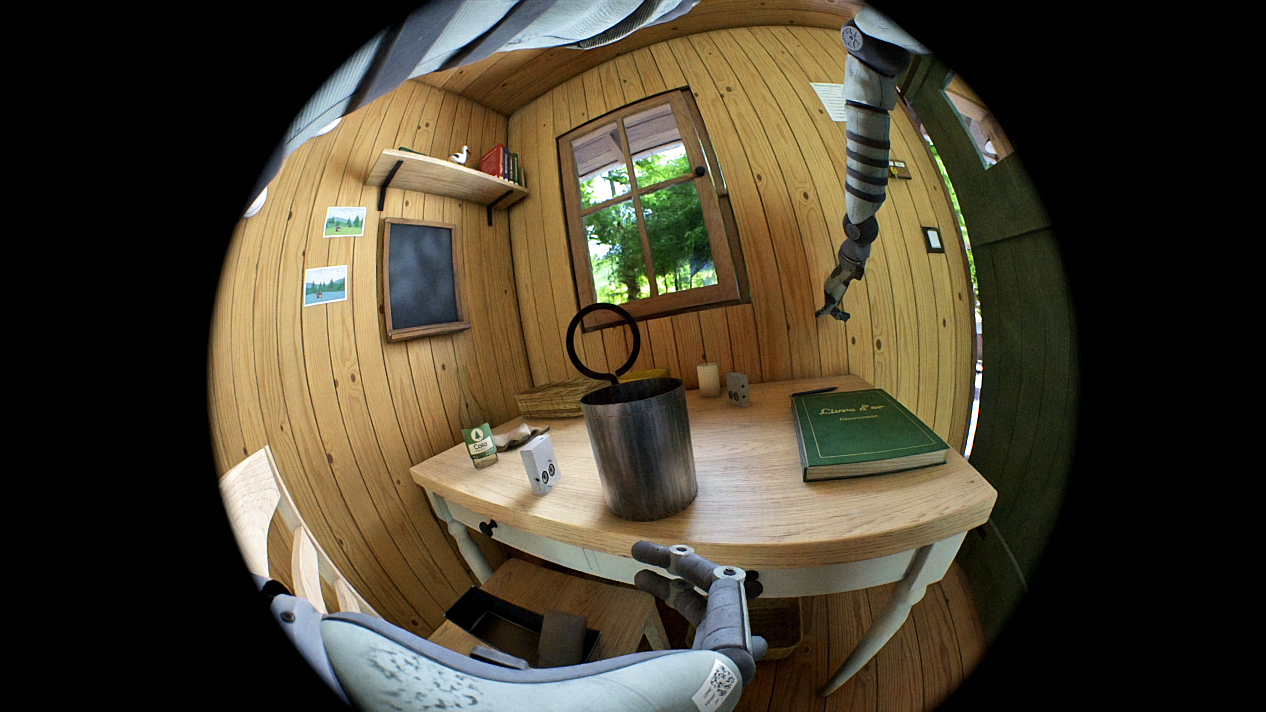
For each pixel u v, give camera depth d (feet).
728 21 1.264
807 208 2.084
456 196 2.412
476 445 1.606
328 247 1.106
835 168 1.819
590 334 3.269
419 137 1.670
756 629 2.054
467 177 2.147
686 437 1.008
